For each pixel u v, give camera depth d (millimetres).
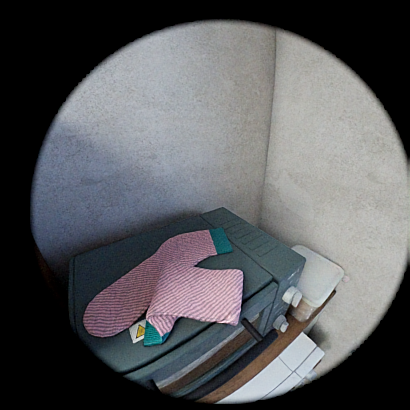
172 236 331
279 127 498
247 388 336
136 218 394
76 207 309
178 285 210
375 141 308
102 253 283
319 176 441
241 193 567
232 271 237
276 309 293
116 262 266
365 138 324
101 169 311
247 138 489
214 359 303
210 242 308
